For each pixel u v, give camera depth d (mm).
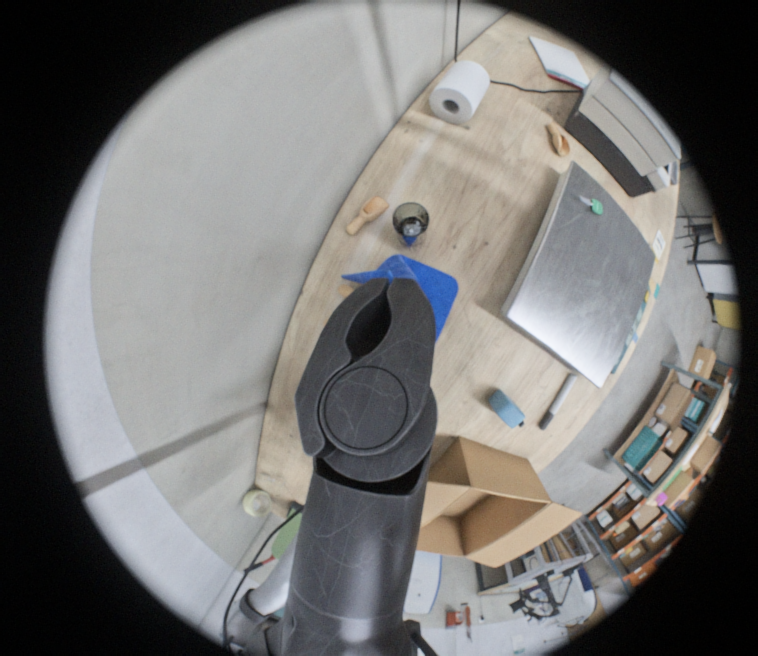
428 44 104
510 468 306
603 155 157
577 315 228
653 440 786
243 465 400
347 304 118
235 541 519
